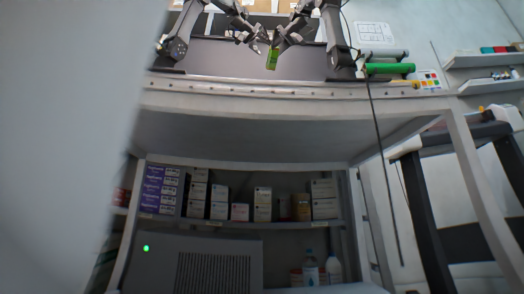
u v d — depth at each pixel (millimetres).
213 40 1779
